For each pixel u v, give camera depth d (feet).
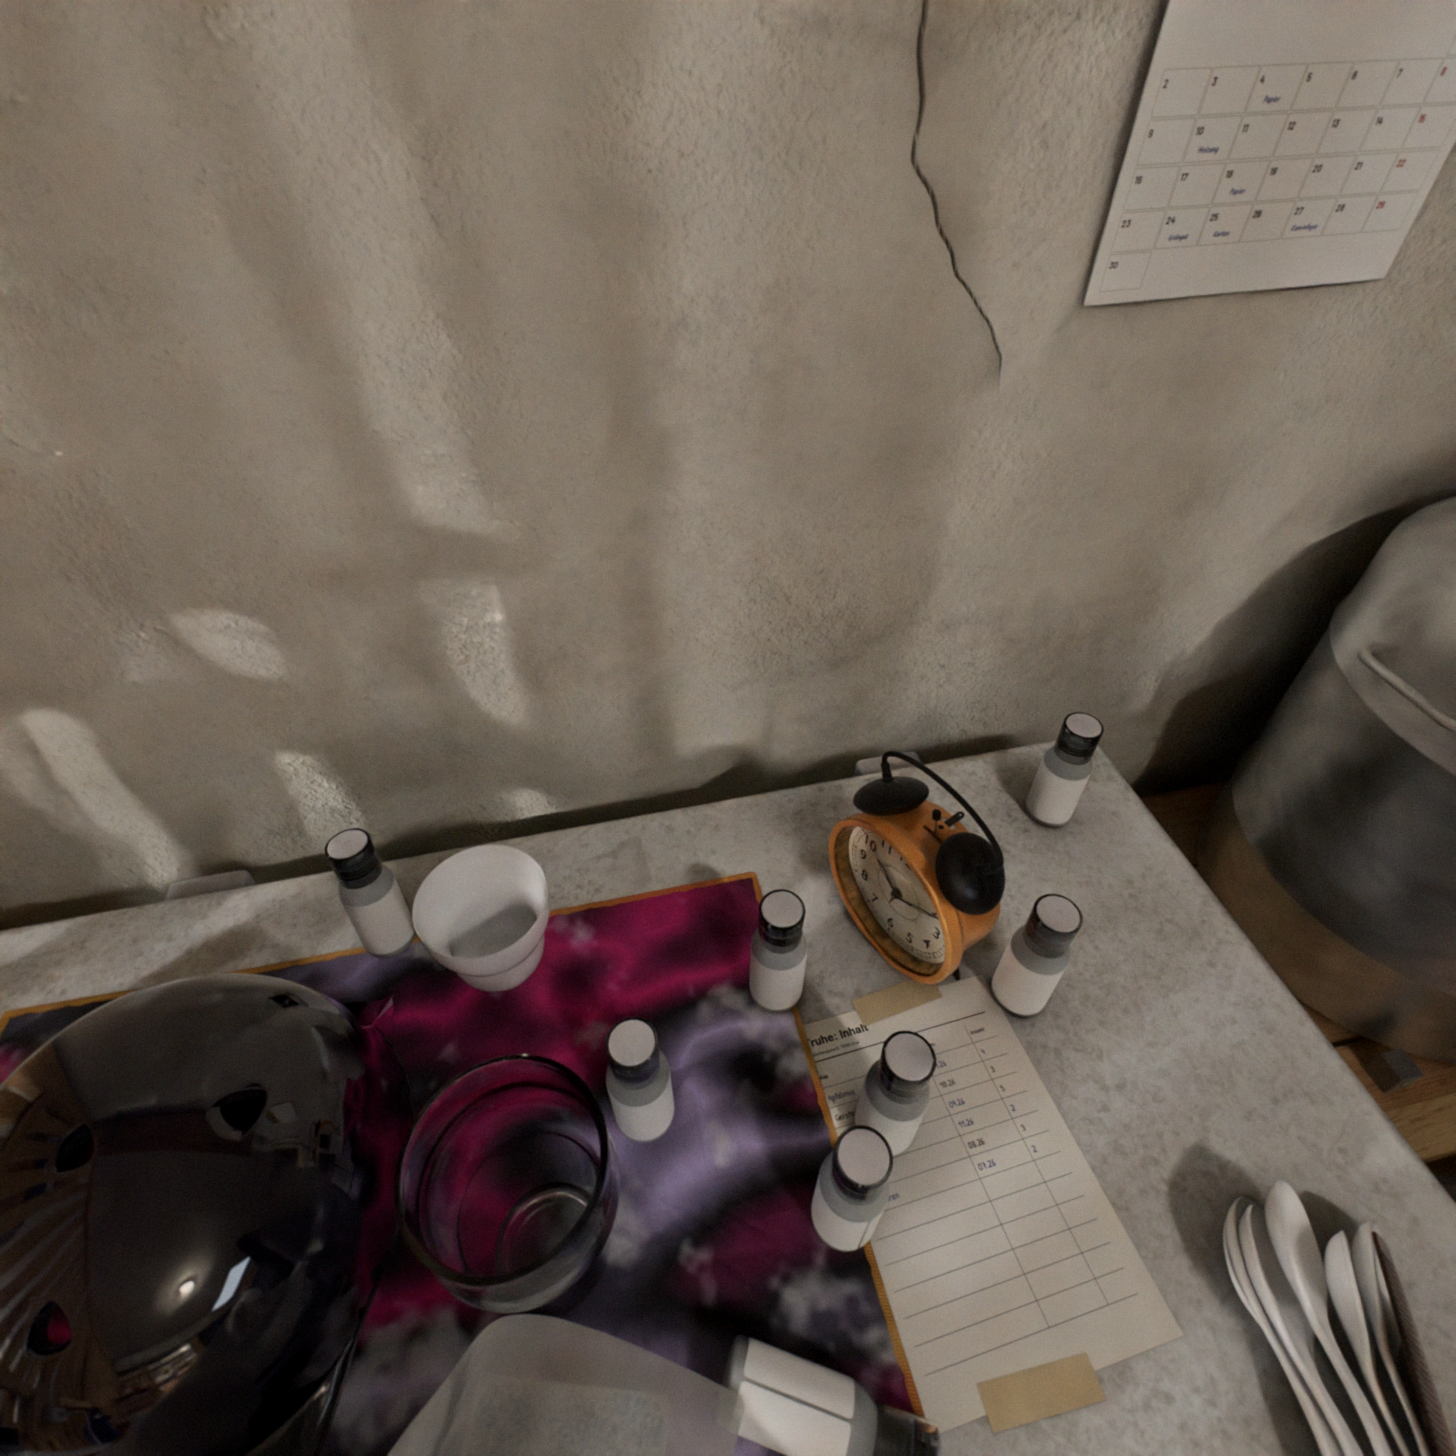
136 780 2.134
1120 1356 1.357
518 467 1.804
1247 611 2.690
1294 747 2.457
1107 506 2.266
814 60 1.417
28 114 1.246
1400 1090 2.426
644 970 1.864
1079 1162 1.571
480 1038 1.751
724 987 1.833
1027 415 1.997
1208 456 2.213
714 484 1.942
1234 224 1.755
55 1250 1.075
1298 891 2.475
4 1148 1.159
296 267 1.460
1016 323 1.813
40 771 2.048
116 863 2.338
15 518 1.637
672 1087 1.675
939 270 1.699
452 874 1.775
